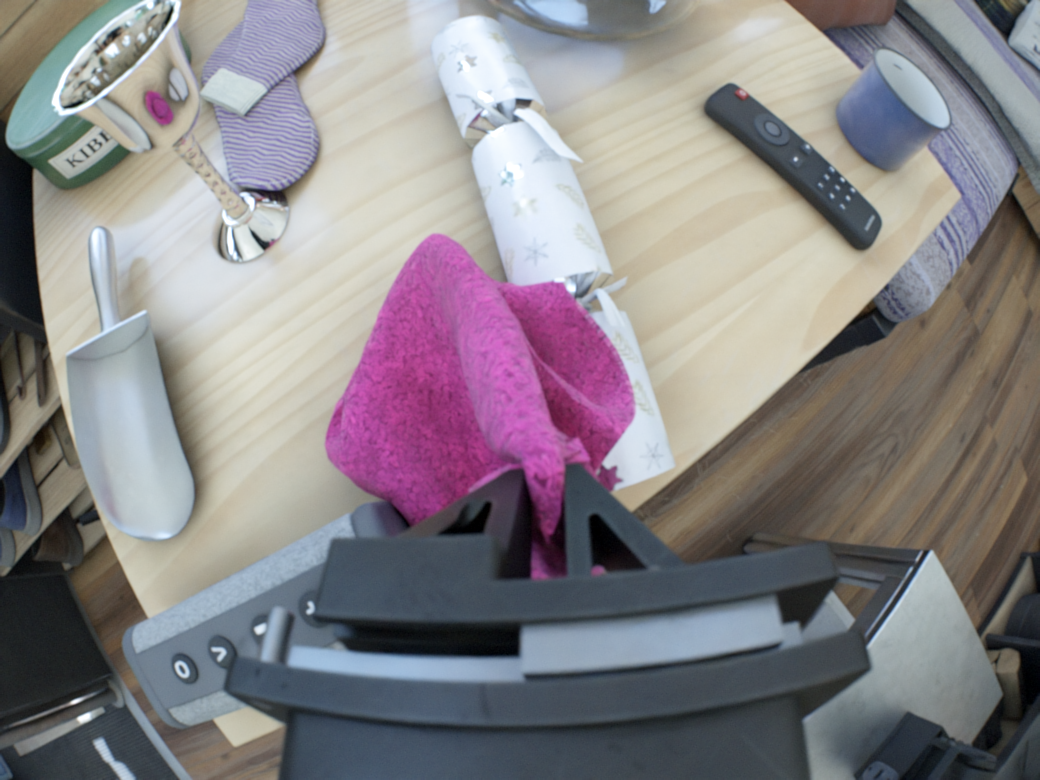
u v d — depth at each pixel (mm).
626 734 59
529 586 77
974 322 970
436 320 240
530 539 129
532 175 250
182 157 209
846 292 304
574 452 135
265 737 744
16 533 552
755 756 52
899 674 369
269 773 725
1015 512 872
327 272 293
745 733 55
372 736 63
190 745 721
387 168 308
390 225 300
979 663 366
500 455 139
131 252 293
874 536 858
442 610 75
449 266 204
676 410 284
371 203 303
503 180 256
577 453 138
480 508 113
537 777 56
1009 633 732
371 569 83
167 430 264
